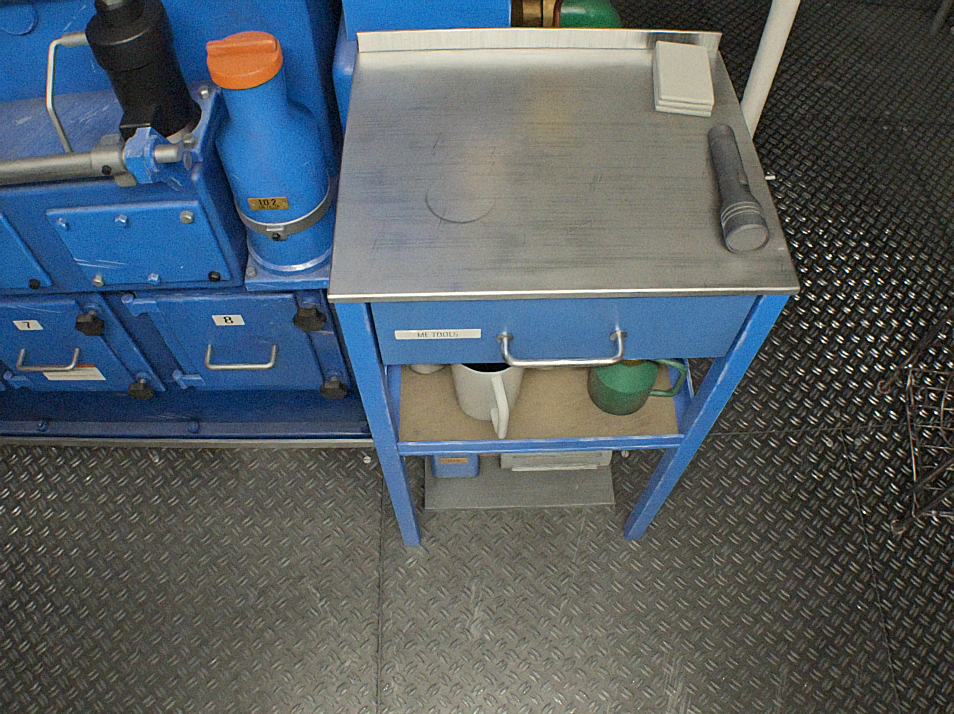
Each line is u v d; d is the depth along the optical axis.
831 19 2.382
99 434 1.652
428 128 0.847
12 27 0.876
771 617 1.360
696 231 0.764
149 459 1.553
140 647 1.340
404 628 1.369
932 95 2.179
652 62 0.903
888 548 1.422
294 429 1.656
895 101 2.155
